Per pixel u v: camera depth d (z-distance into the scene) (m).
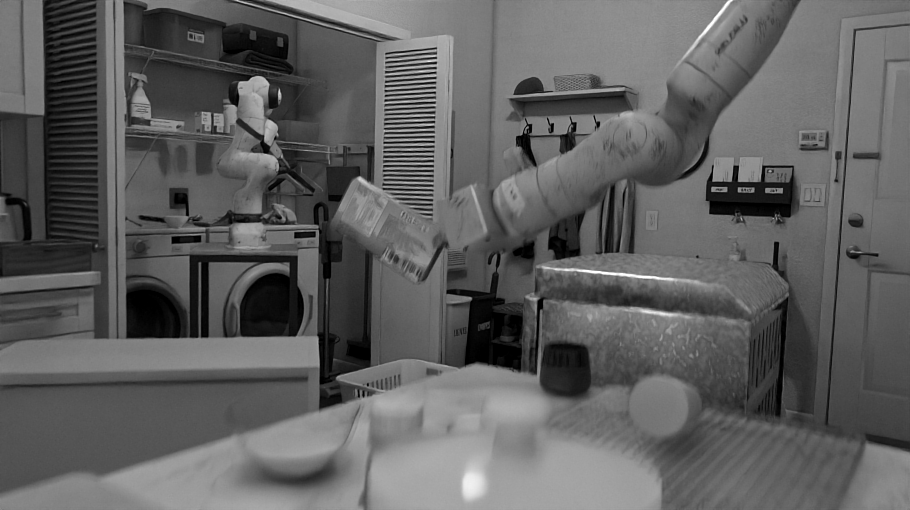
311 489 0.623
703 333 1.799
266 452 0.627
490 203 0.832
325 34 4.488
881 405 3.484
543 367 0.949
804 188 3.641
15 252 1.935
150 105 3.545
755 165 3.774
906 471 0.706
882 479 0.683
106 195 2.342
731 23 0.703
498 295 4.815
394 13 3.959
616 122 0.744
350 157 4.406
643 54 4.126
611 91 4.043
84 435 1.582
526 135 4.502
